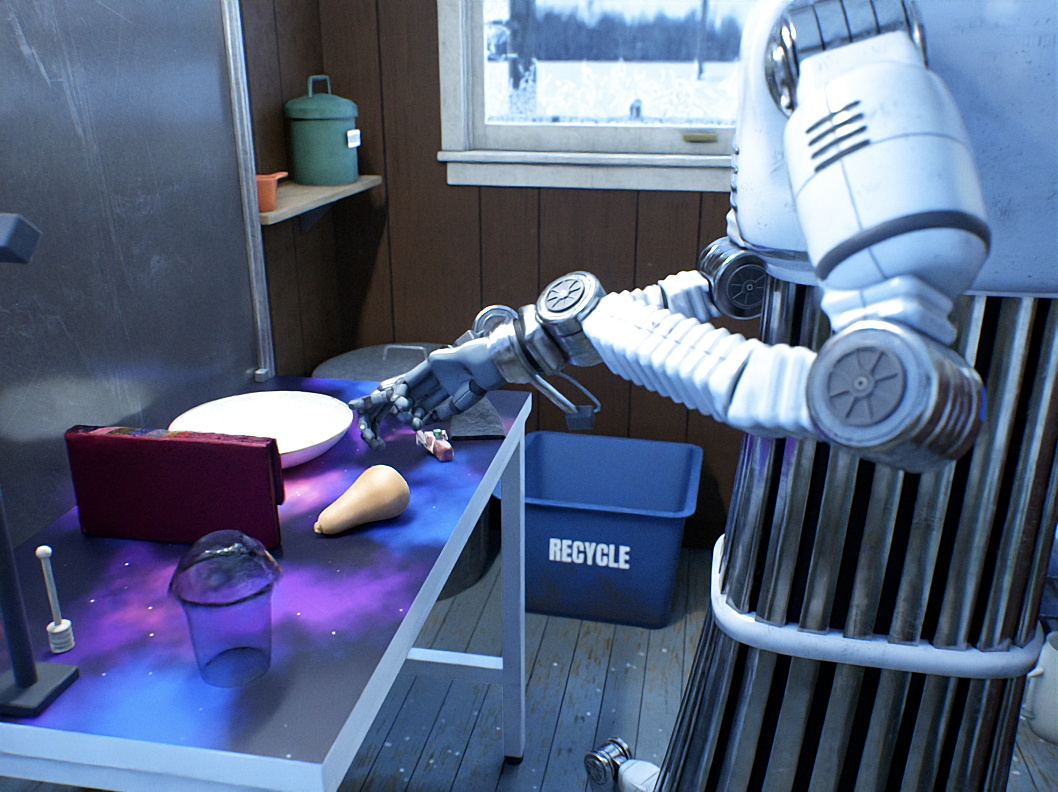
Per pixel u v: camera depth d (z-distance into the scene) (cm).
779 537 99.7
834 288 66.6
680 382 75.9
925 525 95.0
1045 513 94.7
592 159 230.9
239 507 108.0
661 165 228.7
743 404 69.9
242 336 160.8
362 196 248.0
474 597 239.6
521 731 180.3
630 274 241.6
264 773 78.1
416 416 94.6
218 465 106.5
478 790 177.0
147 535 111.4
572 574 225.0
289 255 225.9
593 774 150.5
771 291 96.8
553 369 89.6
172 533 110.7
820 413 64.0
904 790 105.6
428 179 243.2
